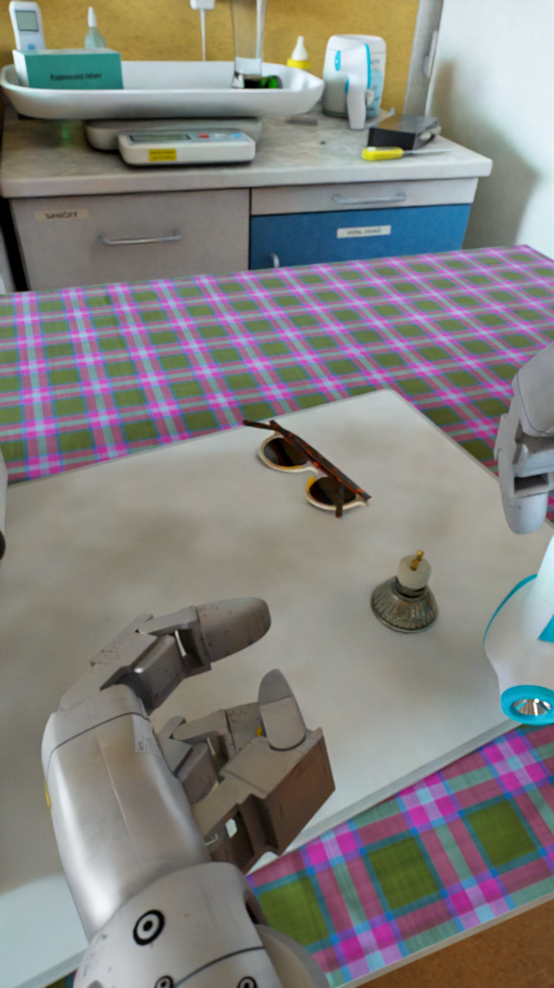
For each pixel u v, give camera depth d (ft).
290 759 0.713
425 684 1.358
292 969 0.473
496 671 1.305
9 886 1.039
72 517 1.709
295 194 3.644
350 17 4.794
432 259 3.316
